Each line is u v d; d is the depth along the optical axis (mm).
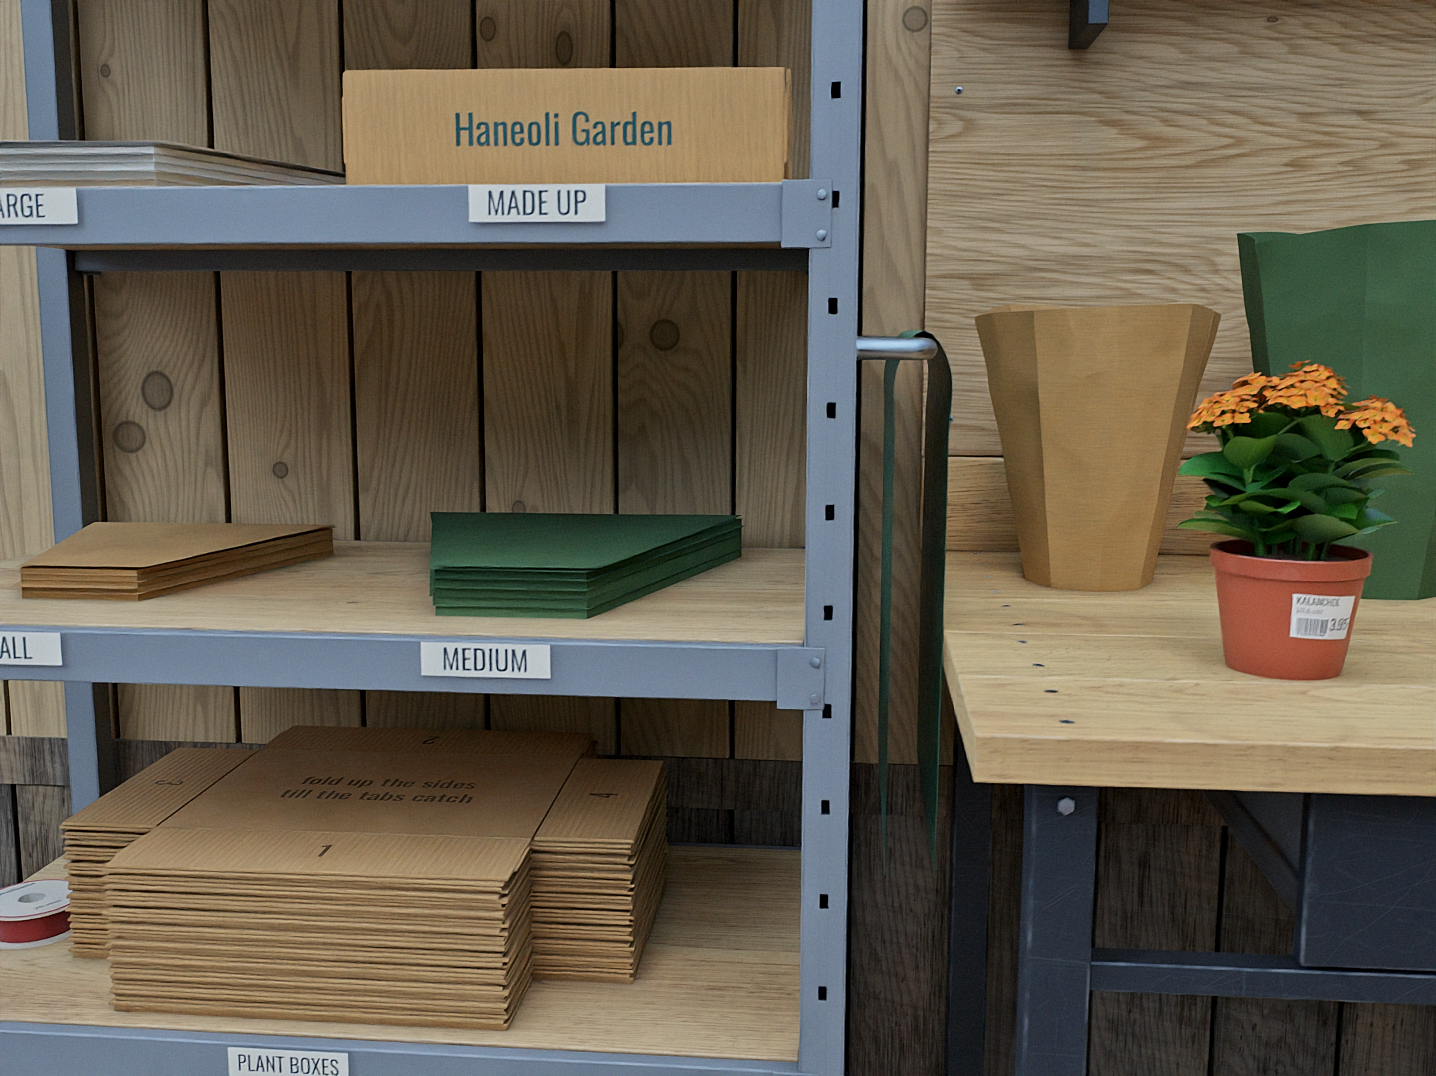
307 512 1617
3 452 1640
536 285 1555
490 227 1035
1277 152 1447
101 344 1610
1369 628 1128
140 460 1626
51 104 1519
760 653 1063
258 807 1315
